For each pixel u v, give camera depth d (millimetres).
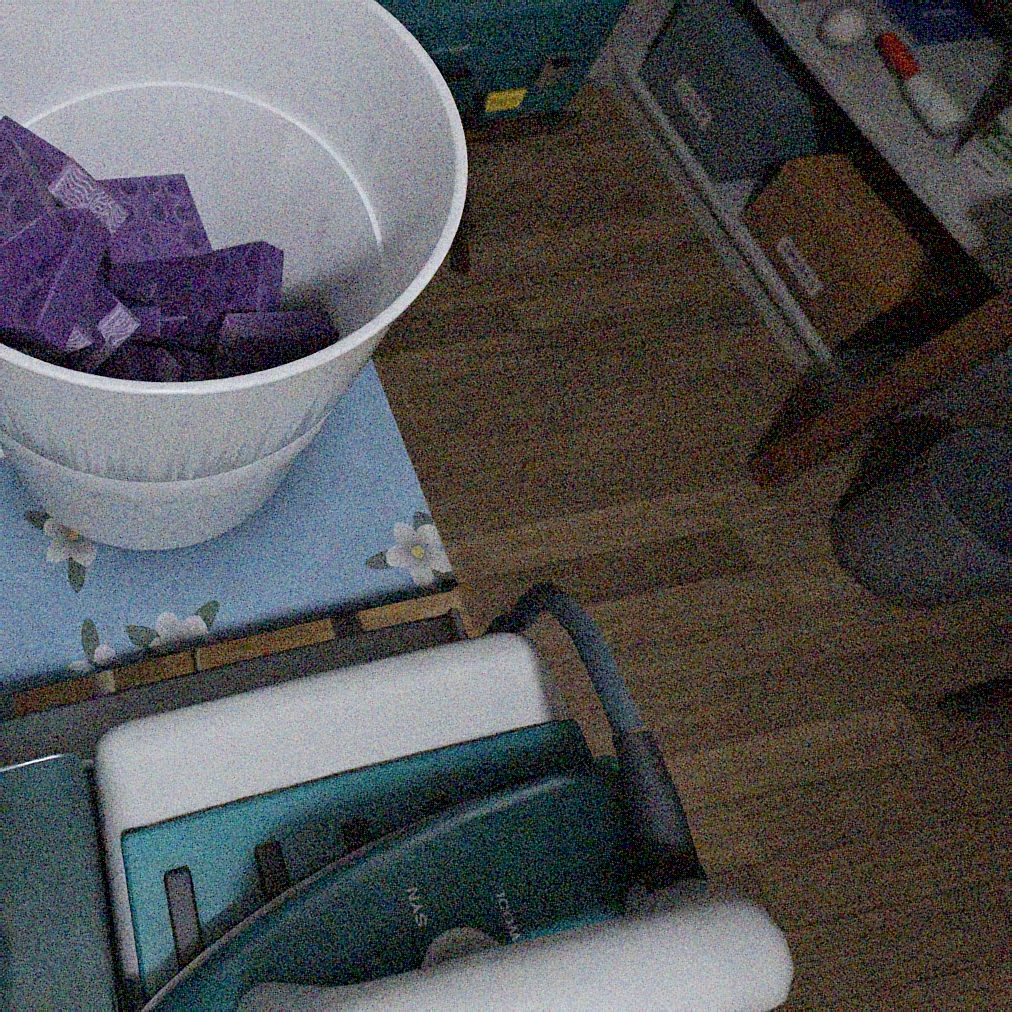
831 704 1499
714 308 1893
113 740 467
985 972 1336
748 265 1899
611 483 1672
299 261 669
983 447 1506
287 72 582
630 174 2077
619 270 1931
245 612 633
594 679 405
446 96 477
